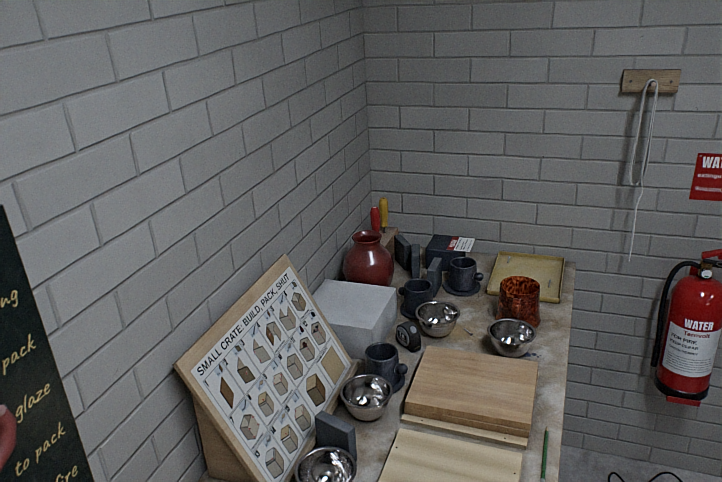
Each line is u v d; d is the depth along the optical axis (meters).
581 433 2.286
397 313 1.781
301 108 1.552
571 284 1.873
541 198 1.953
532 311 1.650
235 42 1.236
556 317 1.716
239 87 1.266
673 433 2.156
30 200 0.811
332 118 1.750
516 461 1.223
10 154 0.777
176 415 1.173
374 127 2.041
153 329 1.080
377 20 1.887
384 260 1.801
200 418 1.195
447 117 1.943
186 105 1.105
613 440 2.252
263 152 1.389
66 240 0.875
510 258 2.041
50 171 0.837
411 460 1.240
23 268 0.793
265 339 1.316
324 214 1.766
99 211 0.929
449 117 1.940
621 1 1.649
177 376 1.162
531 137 1.881
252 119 1.328
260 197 1.397
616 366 2.118
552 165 1.896
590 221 1.931
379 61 1.939
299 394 1.346
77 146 0.877
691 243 1.857
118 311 0.991
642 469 2.212
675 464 2.207
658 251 1.901
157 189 1.051
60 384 0.871
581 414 2.250
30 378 0.821
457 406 1.340
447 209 2.079
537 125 1.860
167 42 1.039
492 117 1.895
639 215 1.873
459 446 1.267
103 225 0.940
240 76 1.266
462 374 1.438
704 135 1.720
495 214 2.028
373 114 2.022
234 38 1.231
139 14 0.970
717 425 2.086
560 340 1.618
